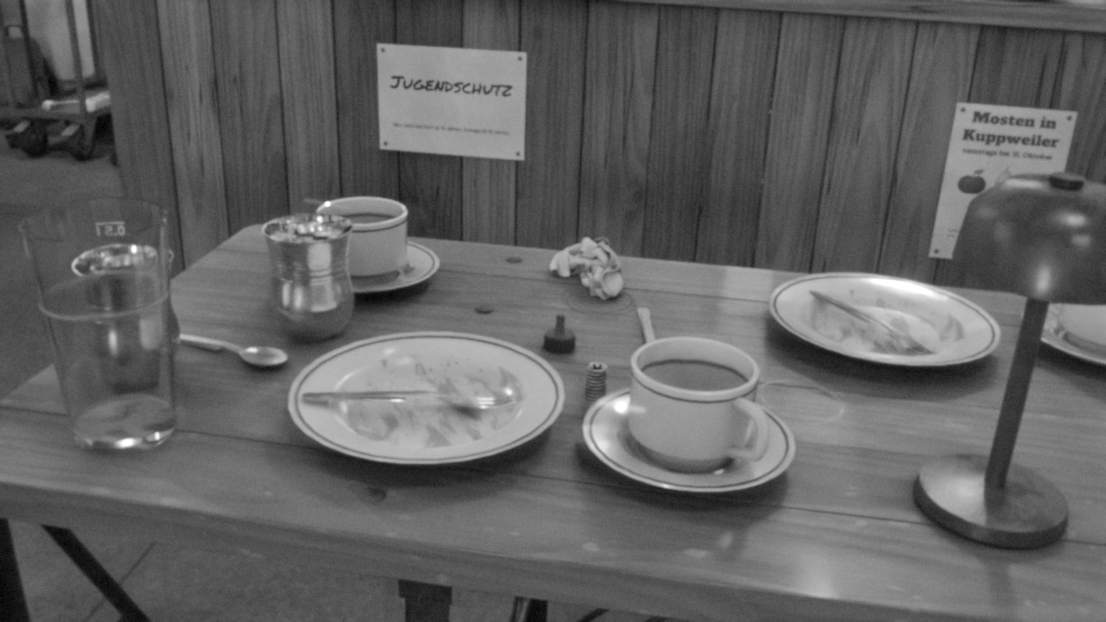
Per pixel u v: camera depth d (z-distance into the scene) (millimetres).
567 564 565
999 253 535
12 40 4455
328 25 1981
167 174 2172
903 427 718
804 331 824
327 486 627
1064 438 711
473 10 1919
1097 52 1752
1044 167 1841
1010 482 622
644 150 1966
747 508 620
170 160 2158
